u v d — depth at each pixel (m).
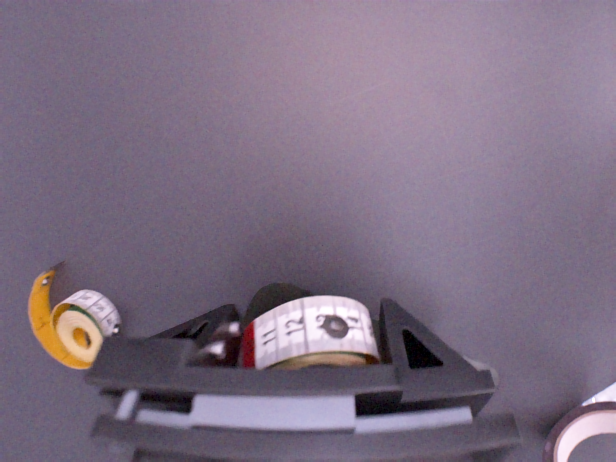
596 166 0.177
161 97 0.179
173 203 0.193
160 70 0.175
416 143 0.180
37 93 0.179
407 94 0.174
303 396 0.079
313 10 0.165
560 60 0.163
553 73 0.165
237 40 0.170
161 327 0.214
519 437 0.061
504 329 0.206
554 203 0.184
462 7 0.160
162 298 0.208
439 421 0.075
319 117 0.179
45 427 0.250
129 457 0.076
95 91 0.179
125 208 0.195
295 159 0.185
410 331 0.118
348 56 0.171
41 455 0.262
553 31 0.159
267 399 0.079
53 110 0.182
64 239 0.202
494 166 0.181
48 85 0.178
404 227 0.192
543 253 0.192
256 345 0.126
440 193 0.186
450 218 0.190
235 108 0.180
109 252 0.203
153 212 0.195
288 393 0.078
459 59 0.168
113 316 0.207
